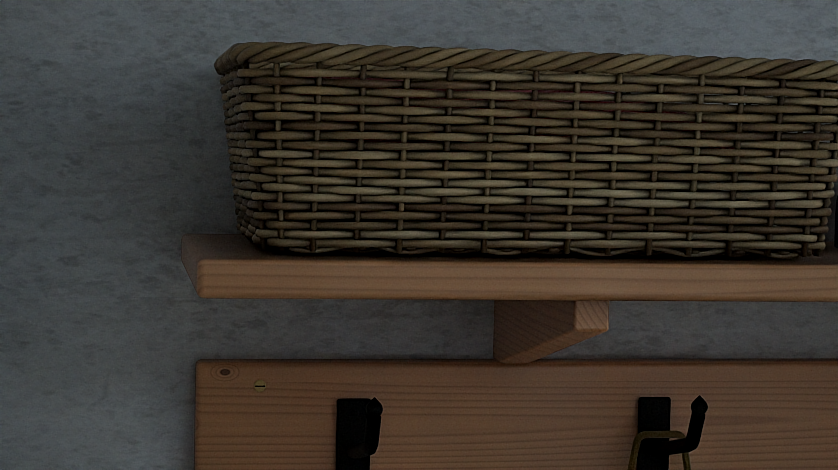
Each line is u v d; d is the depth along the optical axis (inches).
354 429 40.87
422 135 33.19
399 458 41.27
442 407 41.40
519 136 33.49
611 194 34.00
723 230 34.76
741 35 43.05
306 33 41.02
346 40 41.21
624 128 33.80
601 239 36.98
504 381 41.65
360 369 40.97
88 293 40.42
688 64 33.69
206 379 40.30
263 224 33.37
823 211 35.11
